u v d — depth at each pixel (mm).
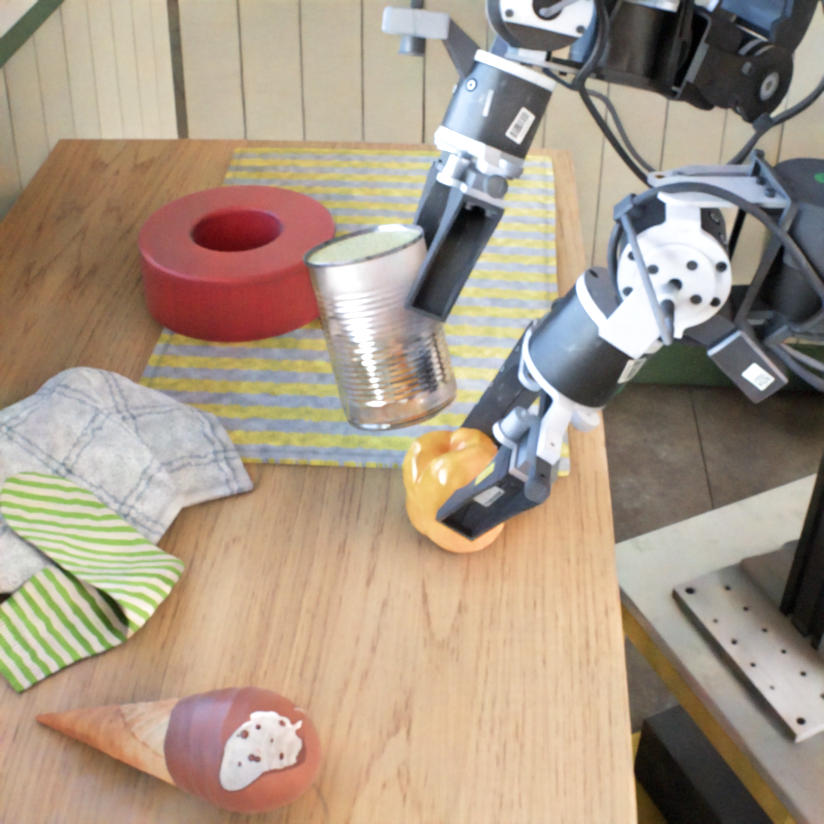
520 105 711
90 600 683
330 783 599
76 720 605
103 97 1546
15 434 754
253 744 550
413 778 603
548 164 1156
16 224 1065
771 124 845
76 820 575
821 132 1903
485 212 685
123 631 675
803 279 608
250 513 762
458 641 679
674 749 1255
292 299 902
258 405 845
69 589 682
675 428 2111
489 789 597
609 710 638
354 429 826
